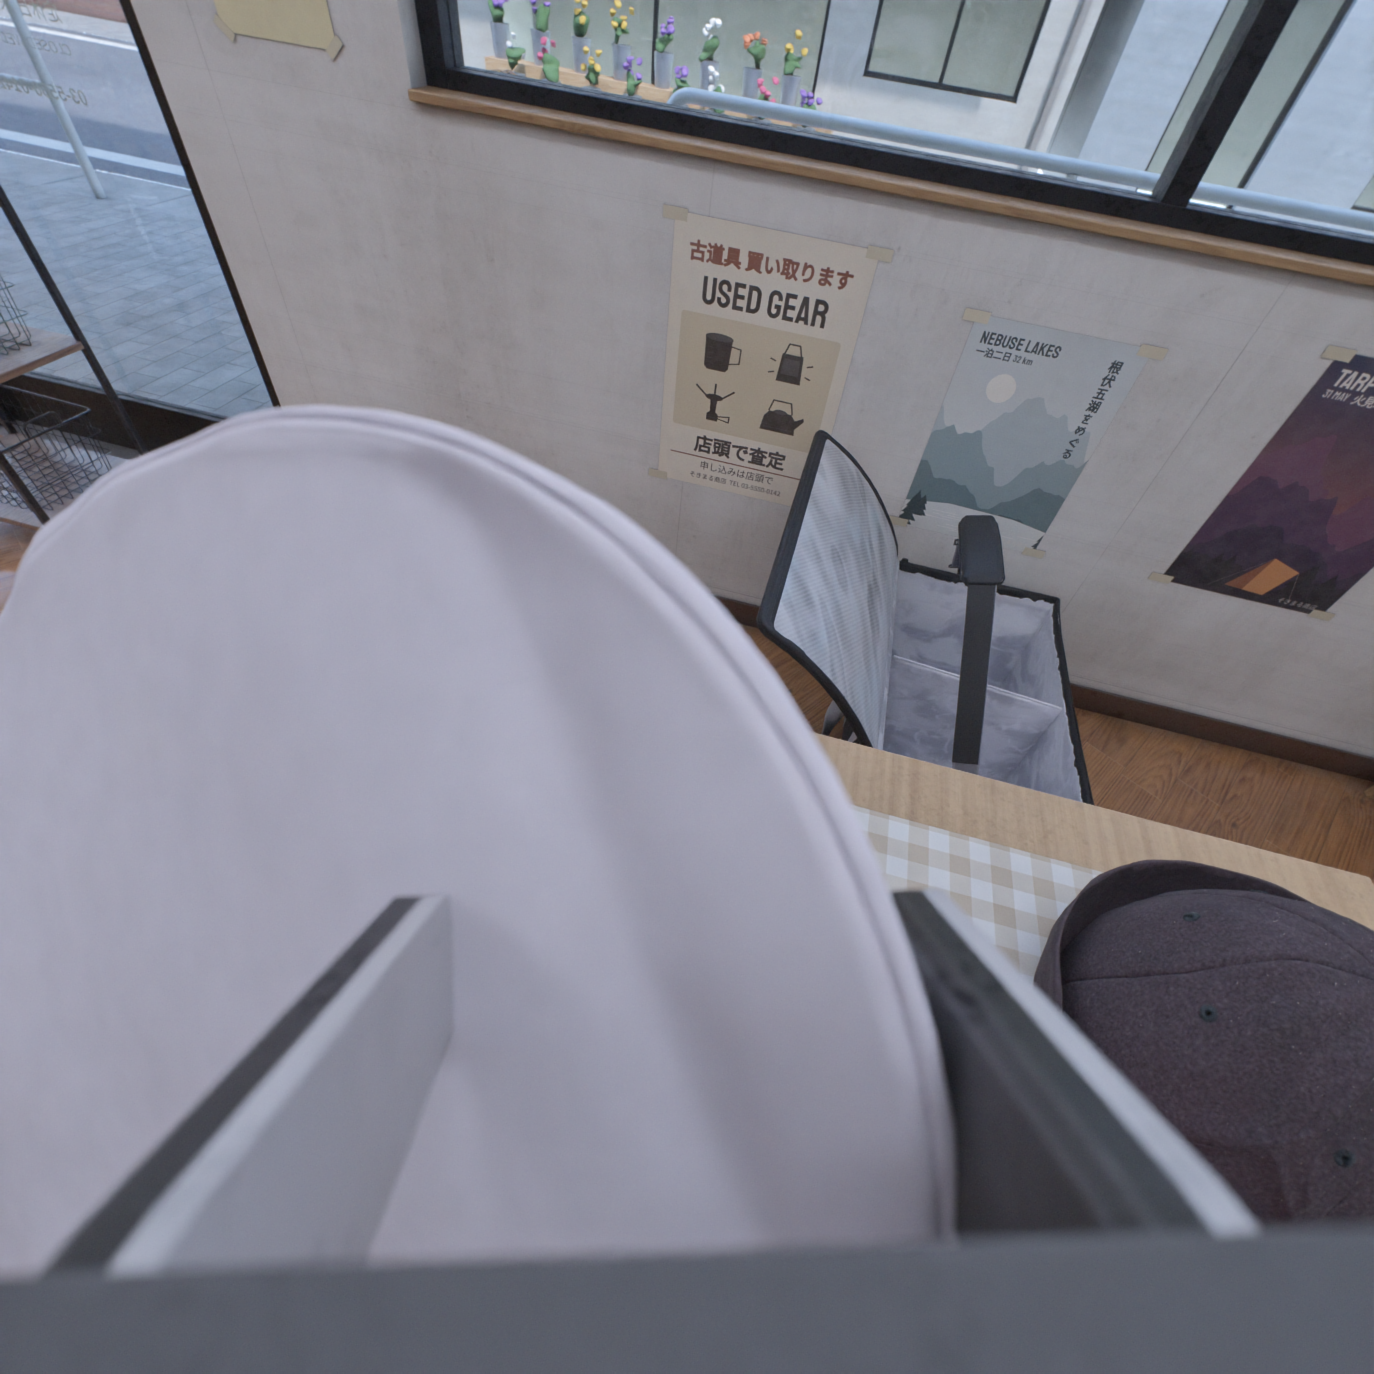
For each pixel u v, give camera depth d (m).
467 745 0.094
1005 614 1.441
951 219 1.052
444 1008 0.093
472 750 0.094
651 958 0.087
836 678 0.927
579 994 0.089
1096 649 1.558
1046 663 1.352
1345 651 1.413
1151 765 1.584
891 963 0.070
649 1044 0.088
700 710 0.076
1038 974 0.425
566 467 1.550
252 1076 0.057
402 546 0.097
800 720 0.074
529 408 1.464
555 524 0.084
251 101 1.168
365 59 1.086
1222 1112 0.323
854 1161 0.074
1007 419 1.243
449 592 0.095
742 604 1.707
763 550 1.583
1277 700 1.539
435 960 0.089
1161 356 1.114
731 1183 0.085
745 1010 0.078
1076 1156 0.051
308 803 0.106
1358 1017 0.318
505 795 0.093
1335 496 1.203
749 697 0.074
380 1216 0.072
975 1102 0.066
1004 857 0.520
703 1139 0.086
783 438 1.373
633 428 1.439
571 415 1.452
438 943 0.090
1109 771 1.557
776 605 0.909
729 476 1.464
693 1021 0.085
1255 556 1.314
